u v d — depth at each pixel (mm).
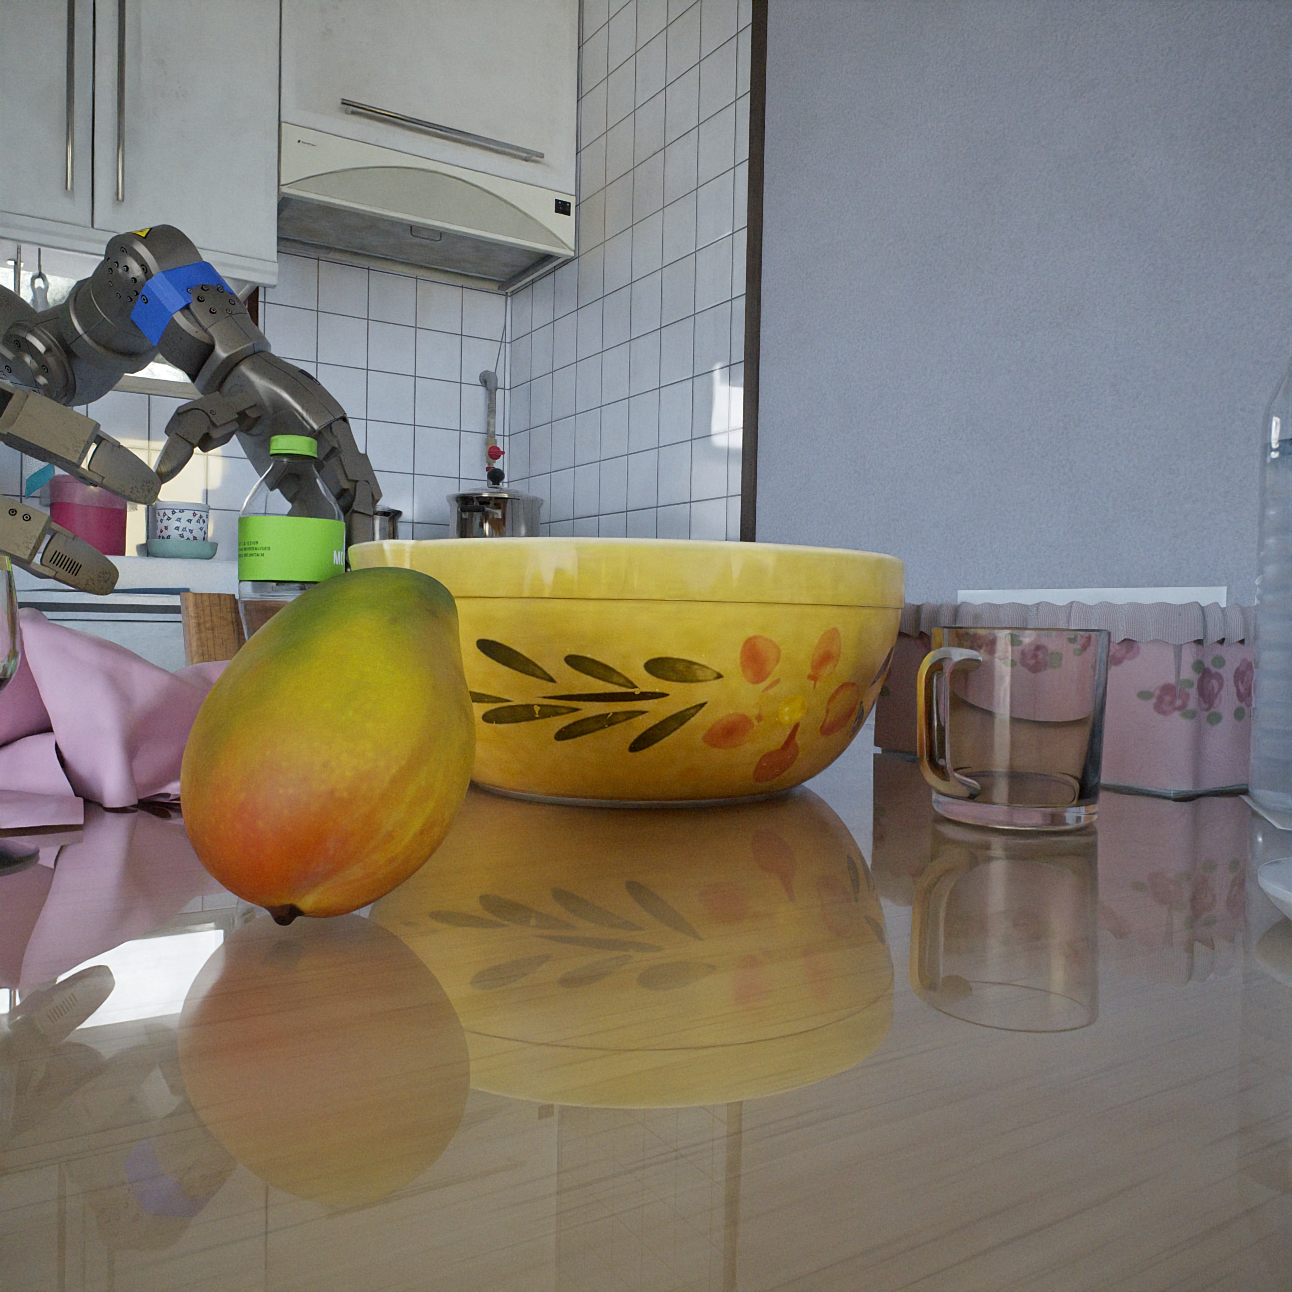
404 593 365
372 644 323
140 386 2099
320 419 731
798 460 1622
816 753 558
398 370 2364
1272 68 1032
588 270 2179
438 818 314
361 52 1970
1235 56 1063
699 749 515
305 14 1916
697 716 506
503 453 2426
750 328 1713
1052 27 1243
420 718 310
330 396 747
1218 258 1076
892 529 1456
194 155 1827
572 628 492
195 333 726
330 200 1949
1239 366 1058
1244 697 643
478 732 532
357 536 716
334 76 1946
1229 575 1065
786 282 1648
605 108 2124
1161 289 1128
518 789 556
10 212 1696
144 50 1782
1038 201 1259
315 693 306
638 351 2014
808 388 1604
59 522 1928
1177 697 613
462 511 1990
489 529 2036
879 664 570
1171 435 1118
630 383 2038
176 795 516
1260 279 1041
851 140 1527
